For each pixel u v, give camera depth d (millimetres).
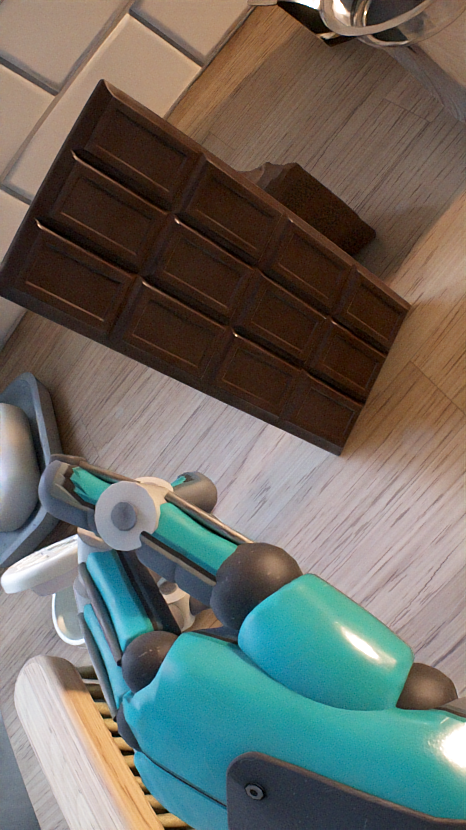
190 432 411
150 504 121
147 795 319
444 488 297
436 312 327
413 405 320
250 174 337
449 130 354
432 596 284
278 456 363
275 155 441
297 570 117
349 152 398
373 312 320
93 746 322
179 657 110
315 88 438
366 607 302
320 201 339
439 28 277
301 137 430
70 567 336
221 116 497
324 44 447
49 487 128
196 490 156
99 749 322
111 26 488
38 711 352
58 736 336
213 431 399
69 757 326
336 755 96
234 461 381
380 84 399
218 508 378
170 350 265
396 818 89
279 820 98
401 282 346
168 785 115
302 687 103
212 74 526
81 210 230
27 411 527
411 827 88
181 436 415
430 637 278
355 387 326
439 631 276
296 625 107
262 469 367
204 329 271
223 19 515
